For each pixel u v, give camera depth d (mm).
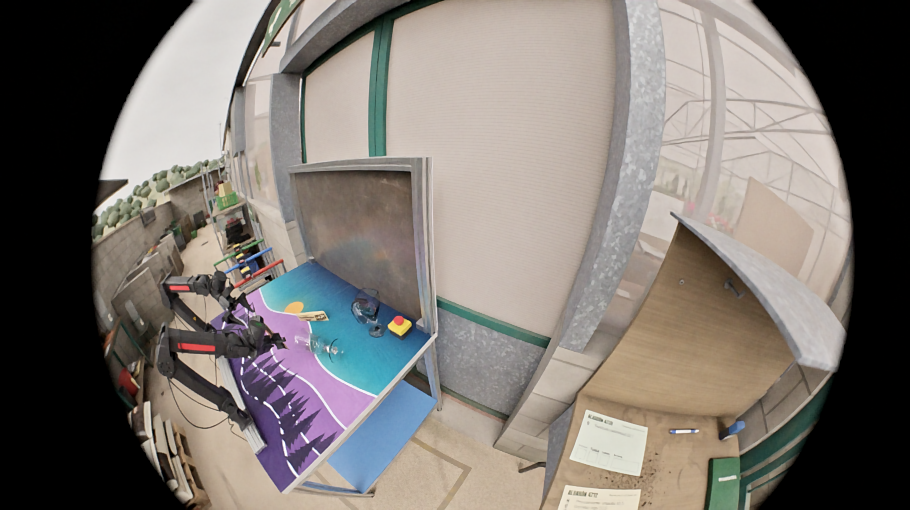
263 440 288
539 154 514
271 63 679
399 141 691
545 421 627
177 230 2357
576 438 358
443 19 401
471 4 343
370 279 940
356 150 809
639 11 101
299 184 961
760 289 56
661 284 277
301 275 1093
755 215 178
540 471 872
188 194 3286
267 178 1278
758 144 116
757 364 159
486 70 456
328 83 712
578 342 421
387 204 679
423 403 1120
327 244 1034
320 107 807
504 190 605
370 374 639
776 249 149
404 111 626
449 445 1049
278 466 244
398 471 838
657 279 279
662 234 331
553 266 634
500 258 712
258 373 493
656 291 286
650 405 373
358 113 716
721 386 237
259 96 927
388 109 648
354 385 588
